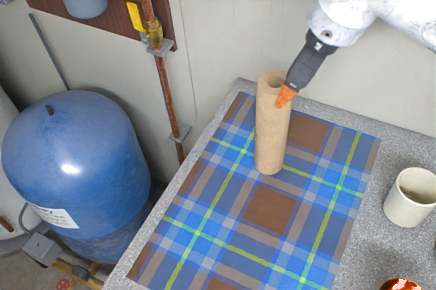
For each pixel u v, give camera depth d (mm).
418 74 807
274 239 784
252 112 976
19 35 1413
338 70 891
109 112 1183
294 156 895
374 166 871
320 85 949
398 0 438
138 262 771
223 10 910
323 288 726
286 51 917
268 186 852
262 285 734
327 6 491
